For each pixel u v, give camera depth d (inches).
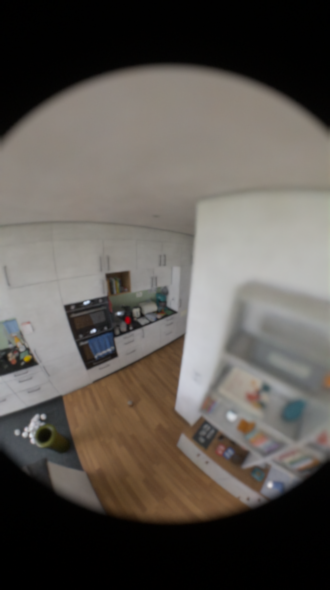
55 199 22.03
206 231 29.77
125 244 66.40
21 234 32.45
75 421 47.12
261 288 20.26
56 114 3.99
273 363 15.69
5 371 33.97
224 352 21.37
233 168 14.18
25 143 5.30
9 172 7.92
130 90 3.78
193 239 103.71
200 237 31.45
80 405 57.08
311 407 13.52
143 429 51.07
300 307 12.46
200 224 30.51
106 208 35.45
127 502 17.41
